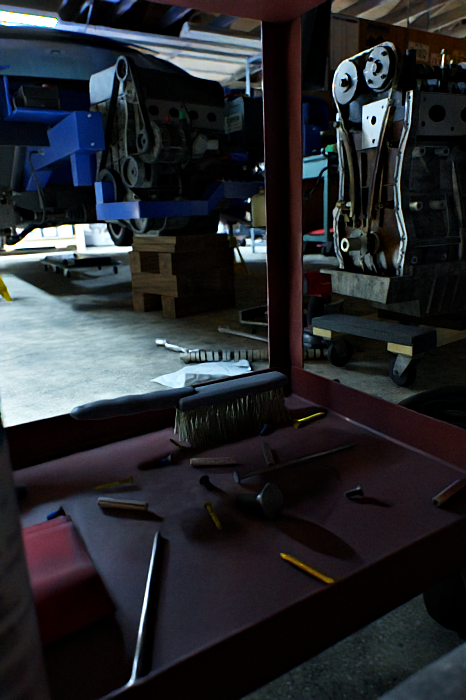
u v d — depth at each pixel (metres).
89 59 3.838
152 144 1.738
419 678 0.253
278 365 0.767
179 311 2.103
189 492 0.516
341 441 0.614
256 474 0.535
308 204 4.848
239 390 0.639
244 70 6.943
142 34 5.494
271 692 0.451
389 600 0.351
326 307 2.010
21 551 0.249
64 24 5.095
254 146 2.320
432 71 1.149
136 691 0.255
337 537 0.435
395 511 0.469
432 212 1.199
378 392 1.168
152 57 3.543
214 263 2.187
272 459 0.559
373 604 0.342
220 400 0.627
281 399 0.683
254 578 0.391
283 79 0.670
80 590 0.349
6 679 0.241
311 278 1.434
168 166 1.903
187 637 0.339
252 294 2.636
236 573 0.397
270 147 0.682
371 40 4.823
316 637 0.319
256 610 0.359
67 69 4.078
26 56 3.730
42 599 0.343
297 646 0.311
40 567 0.399
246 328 1.869
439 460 0.556
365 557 0.409
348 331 1.234
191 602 0.369
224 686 0.286
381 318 1.402
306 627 0.312
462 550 0.387
